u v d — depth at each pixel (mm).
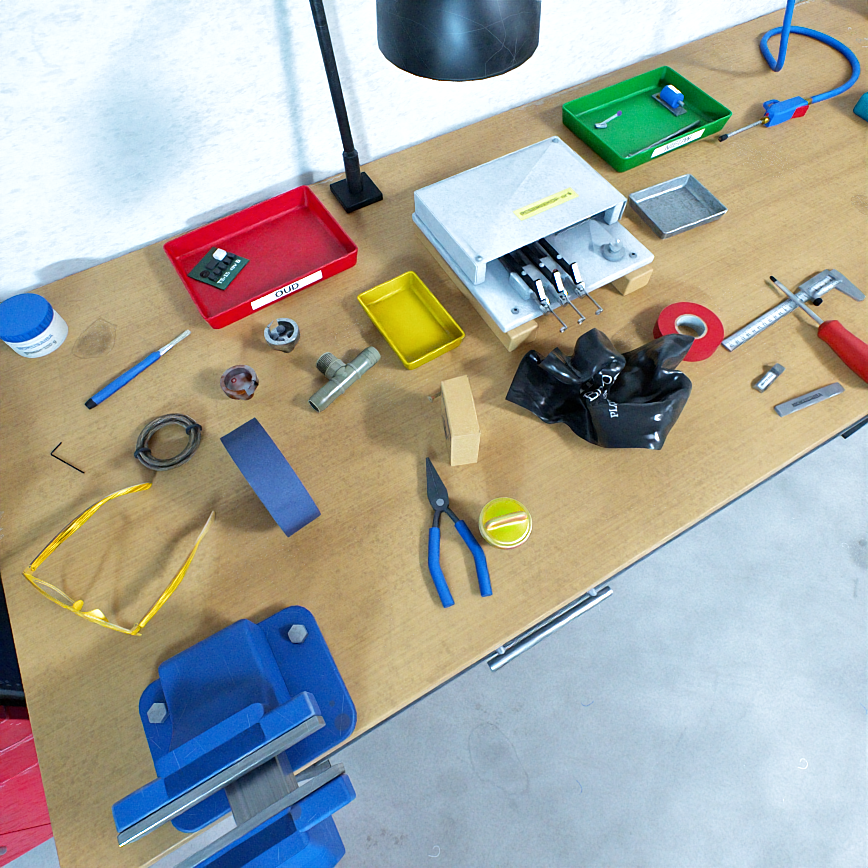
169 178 756
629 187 834
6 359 701
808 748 1261
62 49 593
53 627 545
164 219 797
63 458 633
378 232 798
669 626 1392
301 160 834
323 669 510
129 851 459
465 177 733
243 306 704
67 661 530
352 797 376
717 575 1450
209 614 549
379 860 1177
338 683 504
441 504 590
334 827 430
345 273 761
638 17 943
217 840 359
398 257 774
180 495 609
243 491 610
